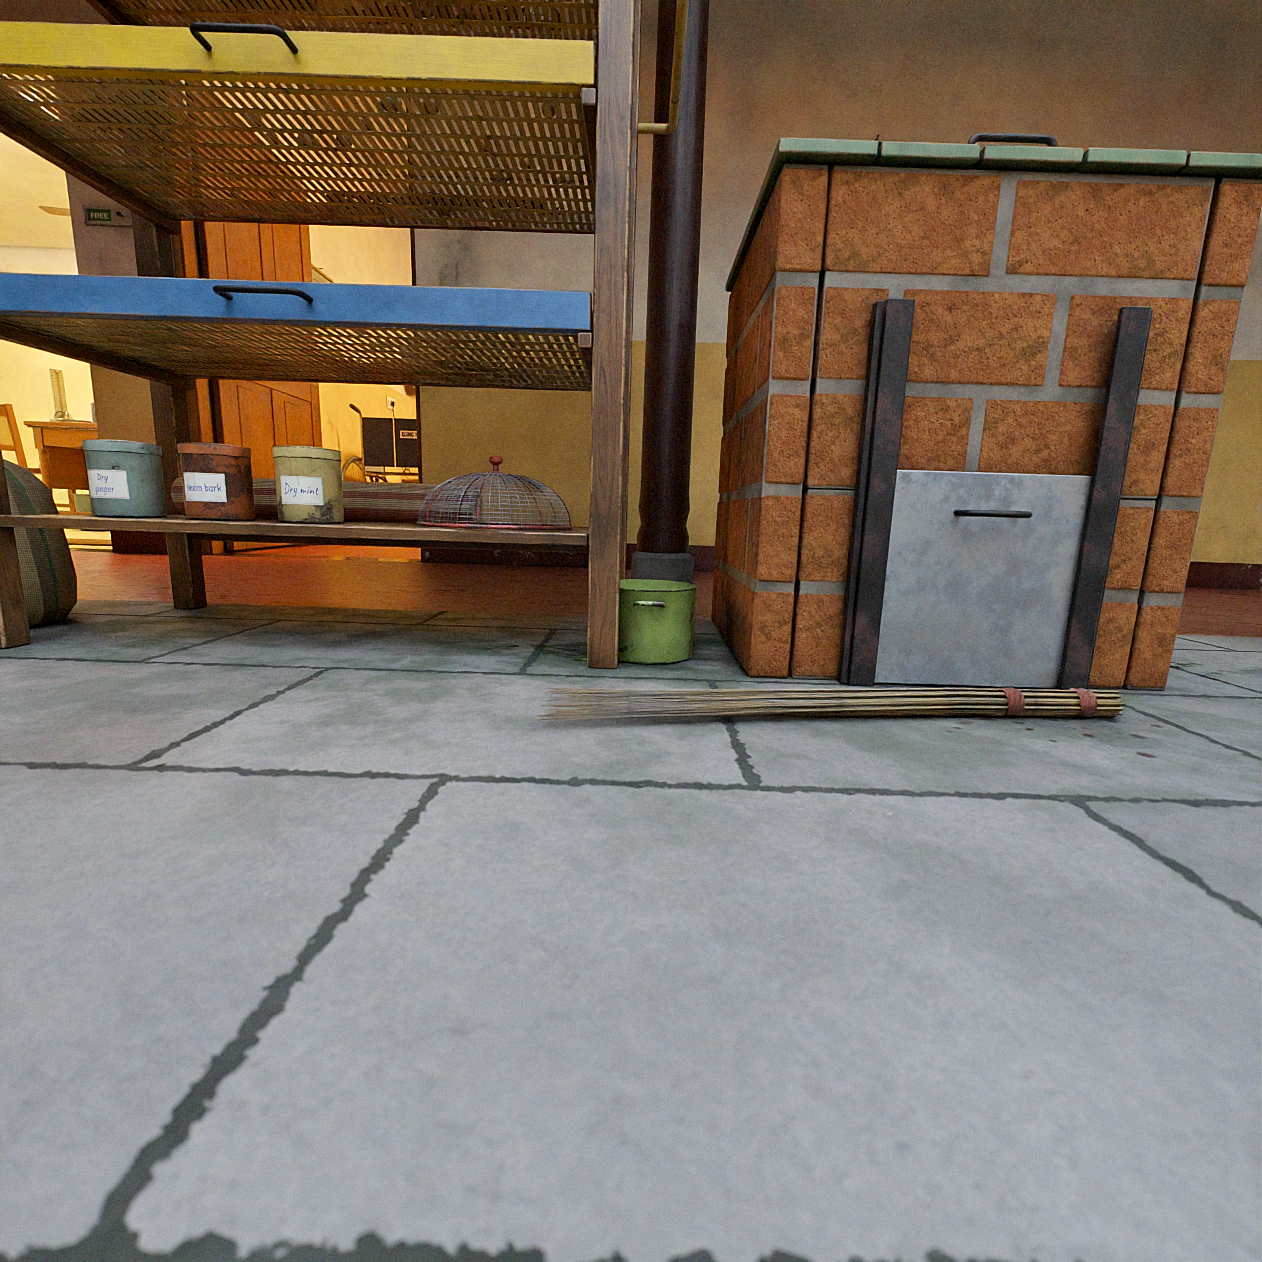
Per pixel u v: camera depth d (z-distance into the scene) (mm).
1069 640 975
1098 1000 347
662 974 356
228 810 528
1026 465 955
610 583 1020
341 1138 258
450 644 1199
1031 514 911
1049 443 948
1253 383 2790
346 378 1379
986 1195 244
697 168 1432
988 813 568
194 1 1182
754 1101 280
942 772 658
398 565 2774
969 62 2563
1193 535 971
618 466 985
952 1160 257
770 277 939
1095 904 435
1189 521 967
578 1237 225
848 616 980
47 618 1231
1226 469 2861
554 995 338
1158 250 897
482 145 1061
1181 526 969
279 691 866
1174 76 2569
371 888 427
